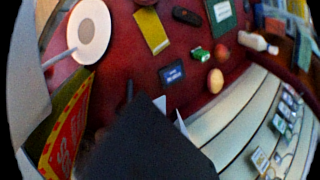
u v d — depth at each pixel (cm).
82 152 24.7
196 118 38.6
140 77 33.4
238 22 34.7
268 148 13.4
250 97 29.1
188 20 27.7
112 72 29.6
